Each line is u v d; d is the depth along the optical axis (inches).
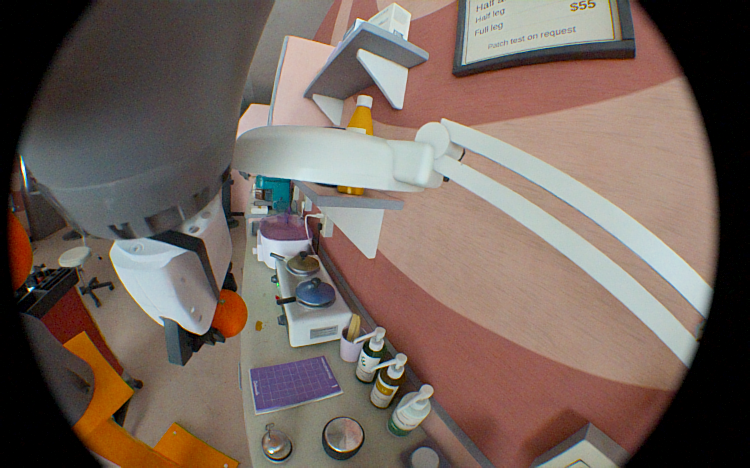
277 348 19.15
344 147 4.92
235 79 2.26
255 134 5.14
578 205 2.64
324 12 47.01
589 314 5.29
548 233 3.13
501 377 8.52
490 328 9.80
